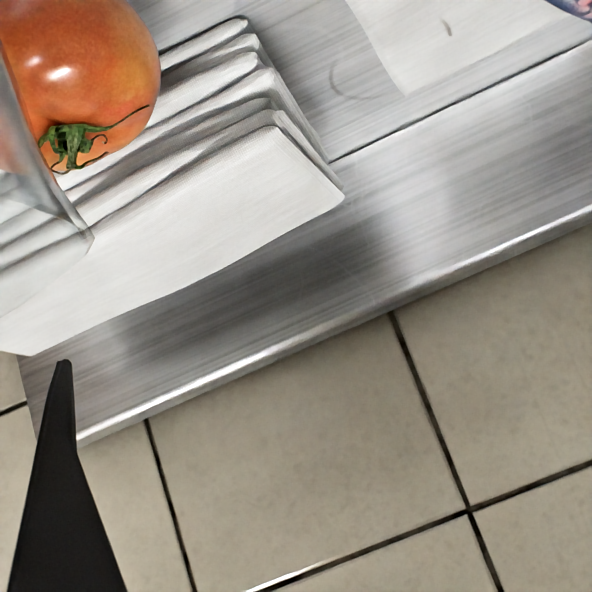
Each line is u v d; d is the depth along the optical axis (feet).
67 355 1.899
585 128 1.711
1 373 2.029
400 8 1.490
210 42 1.377
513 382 1.708
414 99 1.746
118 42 1.115
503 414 1.698
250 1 1.367
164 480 1.865
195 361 1.814
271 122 1.317
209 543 1.793
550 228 1.686
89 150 1.186
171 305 1.861
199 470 1.838
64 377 0.741
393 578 1.679
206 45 1.379
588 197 1.676
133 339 1.865
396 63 1.619
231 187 1.362
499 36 1.649
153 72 1.174
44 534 0.611
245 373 1.827
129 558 1.833
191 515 1.818
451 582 1.649
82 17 1.089
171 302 1.862
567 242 1.747
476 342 1.747
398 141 1.812
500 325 1.742
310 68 1.557
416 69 1.656
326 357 1.824
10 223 1.412
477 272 1.752
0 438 1.986
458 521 1.672
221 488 1.815
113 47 1.109
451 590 1.645
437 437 1.725
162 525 1.831
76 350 1.896
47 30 1.074
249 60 1.347
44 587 0.578
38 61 1.076
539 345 1.712
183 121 1.369
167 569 1.805
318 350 1.833
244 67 1.350
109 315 1.632
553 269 1.741
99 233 1.368
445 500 1.688
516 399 1.699
